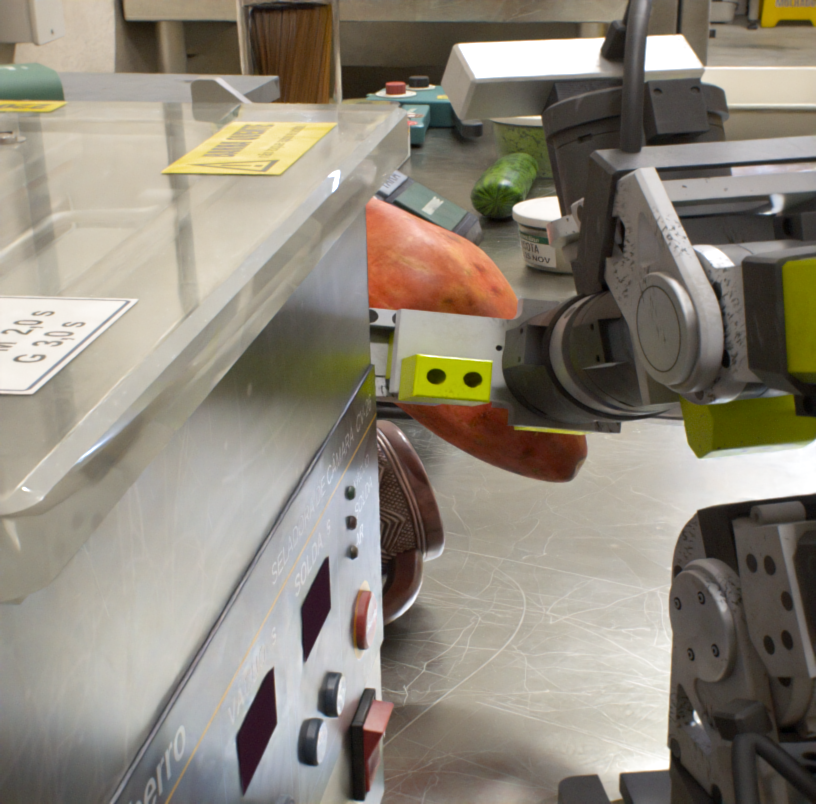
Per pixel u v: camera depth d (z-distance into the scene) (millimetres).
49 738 306
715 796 558
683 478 1038
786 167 1706
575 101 615
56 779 311
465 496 1016
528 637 845
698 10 3382
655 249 551
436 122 2147
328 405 533
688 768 576
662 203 536
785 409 582
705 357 518
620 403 644
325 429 531
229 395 415
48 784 307
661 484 1029
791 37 7404
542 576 911
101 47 2287
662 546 945
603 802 666
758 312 479
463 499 1012
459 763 736
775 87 2194
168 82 1300
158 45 2381
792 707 516
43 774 304
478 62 656
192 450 385
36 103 571
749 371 506
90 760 328
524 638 844
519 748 747
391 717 774
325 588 534
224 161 476
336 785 582
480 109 664
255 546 449
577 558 931
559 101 660
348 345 560
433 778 726
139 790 355
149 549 358
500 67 656
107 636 334
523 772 729
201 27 2518
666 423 767
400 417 1016
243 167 468
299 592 498
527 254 1496
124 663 346
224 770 424
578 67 663
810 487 1022
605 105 609
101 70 2291
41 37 1654
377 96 2169
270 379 455
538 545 948
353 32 2651
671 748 587
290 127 524
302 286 488
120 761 347
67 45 2164
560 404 675
